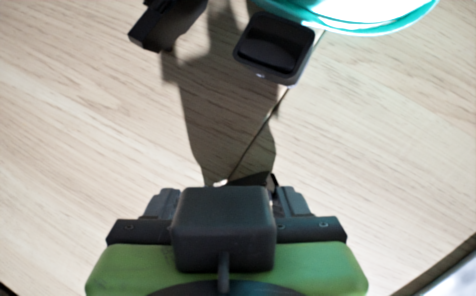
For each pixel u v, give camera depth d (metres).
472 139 0.215
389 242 0.238
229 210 0.111
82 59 0.258
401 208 0.233
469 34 0.203
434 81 0.214
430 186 0.226
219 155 0.250
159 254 0.117
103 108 0.261
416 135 0.223
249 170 0.248
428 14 0.207
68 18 0.254
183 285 0.092
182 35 0.241
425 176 0.226
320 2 0.145
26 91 0.272
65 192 0.280
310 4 0.154
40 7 0.258
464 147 0.217
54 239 0.292
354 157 0.234
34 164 0.282
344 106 0.229
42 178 0.283
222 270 0.092
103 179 0.271
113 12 0.247
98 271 0.105
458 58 0.208
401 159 0.228
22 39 0.266
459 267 0.221
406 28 0.212
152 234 0.133
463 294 0.222
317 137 0.236
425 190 0.227
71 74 0.261
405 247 0.236
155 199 0.180
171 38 0.227
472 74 0.207
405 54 0.215
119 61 0.252
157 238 0.130
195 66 0.243
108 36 0.251
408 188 0.230
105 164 0.268
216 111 0.245
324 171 0.239
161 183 0.262
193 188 0.130
